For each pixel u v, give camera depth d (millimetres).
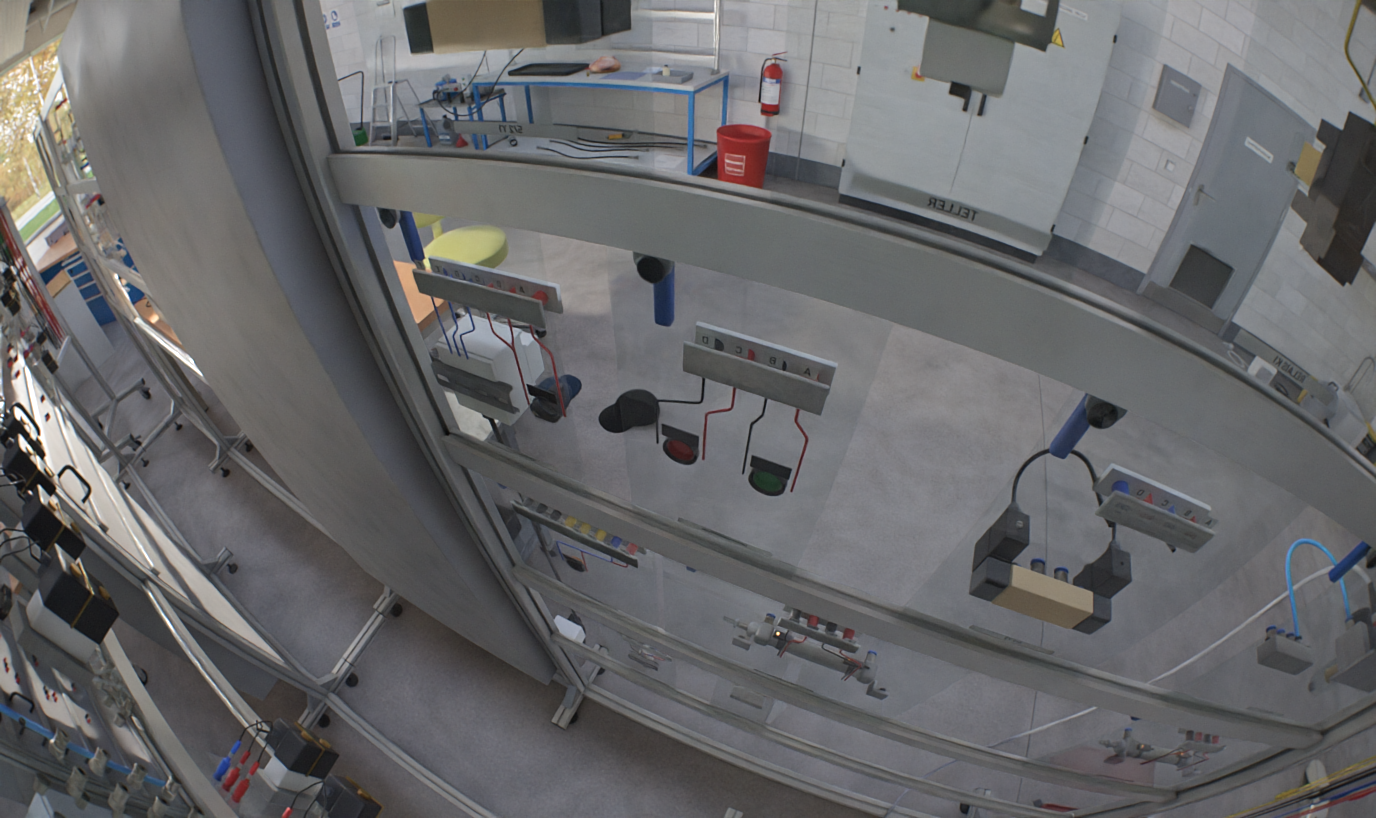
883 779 865
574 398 2348
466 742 1396
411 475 588
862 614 432
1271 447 154
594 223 267
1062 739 1308
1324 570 311
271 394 594
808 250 226
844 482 2040
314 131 294
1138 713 356
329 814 395
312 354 418
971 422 2248
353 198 334
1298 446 142
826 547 1853
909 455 2126
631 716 1385
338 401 467
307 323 393
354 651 1469
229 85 240
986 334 212
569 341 2610
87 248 1244
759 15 3128
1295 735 247
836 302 239
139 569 725
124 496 1132
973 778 1277
